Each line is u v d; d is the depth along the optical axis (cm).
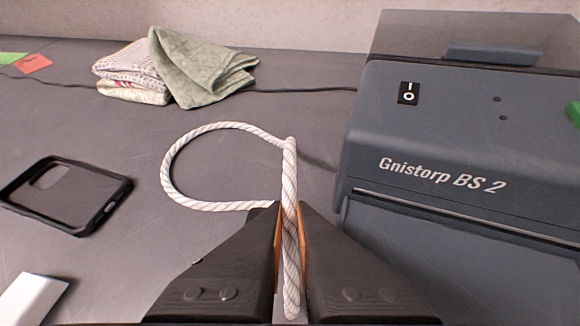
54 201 26.5
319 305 5.4
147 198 26.3
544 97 14.1
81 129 35.8
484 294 13.8
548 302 13.3
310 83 38.8
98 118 37.3
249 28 47.1
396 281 6.0
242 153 29.6
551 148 11.6
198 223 23.7
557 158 11.2
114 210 25.6
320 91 37.0
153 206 25.5
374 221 17.3
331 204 22.1
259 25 46.0
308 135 30.7
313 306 5.8
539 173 11.1
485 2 33.7
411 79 16.5
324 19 41.7
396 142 13.0
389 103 15.0
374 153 13.9
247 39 49.1
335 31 42.8
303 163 27.7
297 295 13.2
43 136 35.5
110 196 25.2
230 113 35.3
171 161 29.7
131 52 40.1
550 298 13.4
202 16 48.0
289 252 13.2
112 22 55.7
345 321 5.0
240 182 26.6
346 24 41.3
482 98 14.5
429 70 17.1
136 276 20.8
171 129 34.0
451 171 12.8
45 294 18.9
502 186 12.3
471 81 15.8
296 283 13.2
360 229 17.0
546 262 14.6
